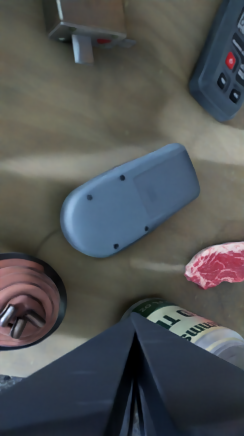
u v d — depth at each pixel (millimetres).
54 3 215
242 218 382
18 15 225
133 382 80
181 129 313
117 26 235
